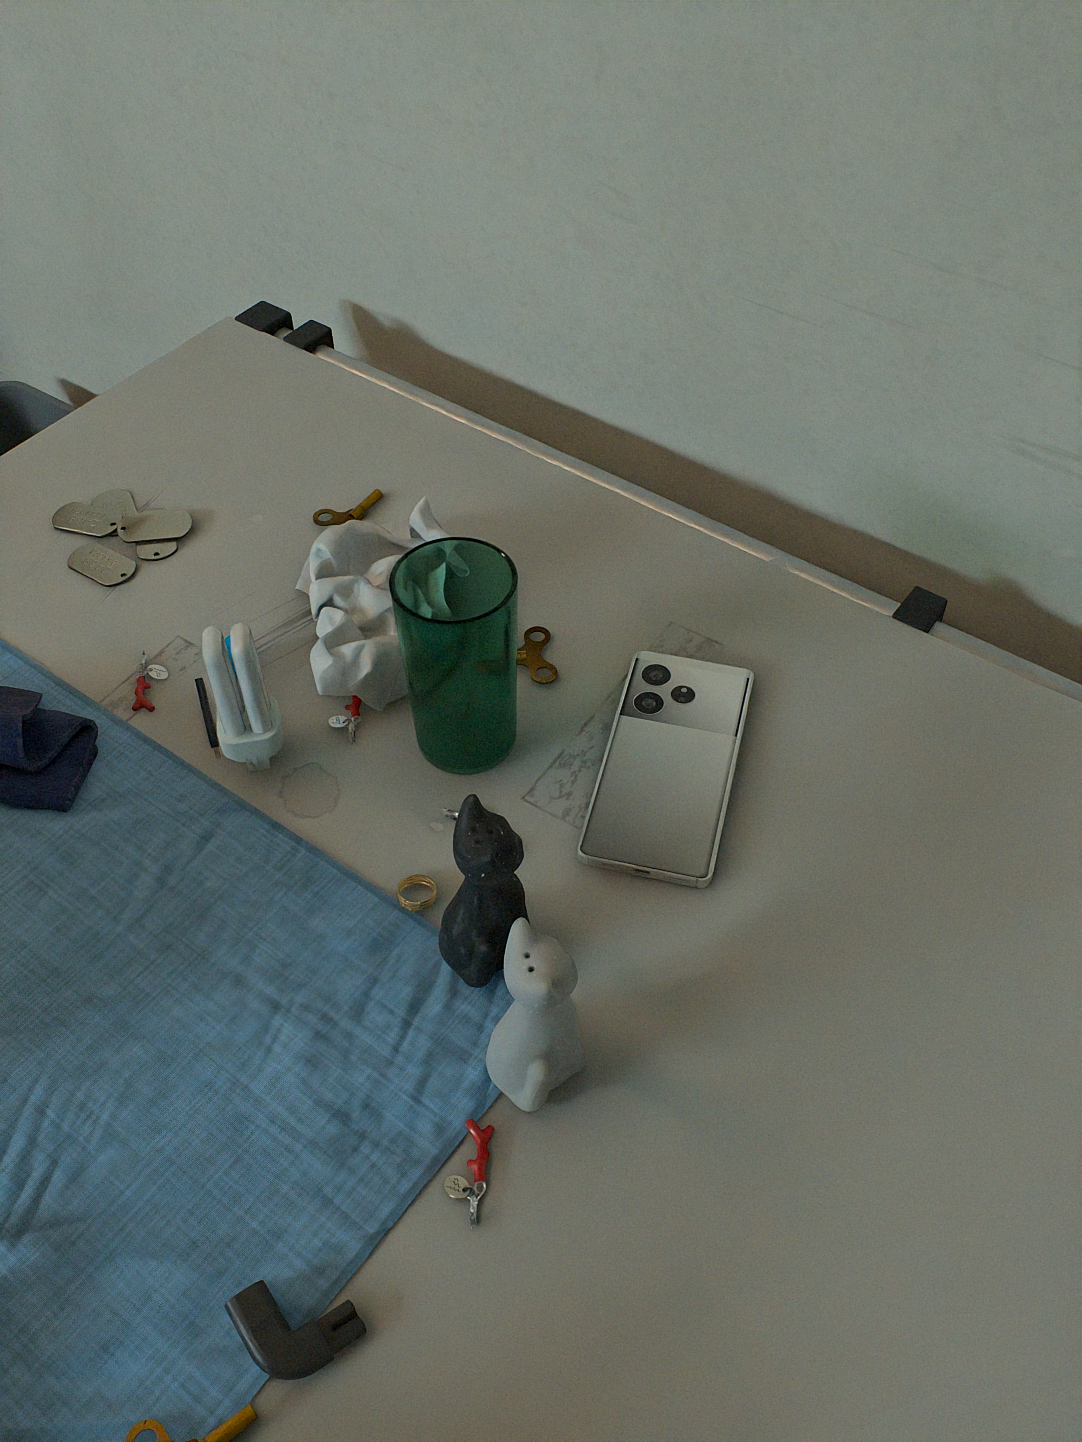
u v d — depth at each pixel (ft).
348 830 2.429
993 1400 1.668
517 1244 1.928
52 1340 1.844
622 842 2.365
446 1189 1.975
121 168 4.056
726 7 2.529
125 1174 2.000
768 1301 1.856
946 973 2.204
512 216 3.197
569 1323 1.855
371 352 3.866
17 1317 1.865
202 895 2.333
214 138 3.697
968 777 2.493
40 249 4.653
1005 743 2.547
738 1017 2.167
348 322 3.844
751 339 2.987
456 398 3.759
